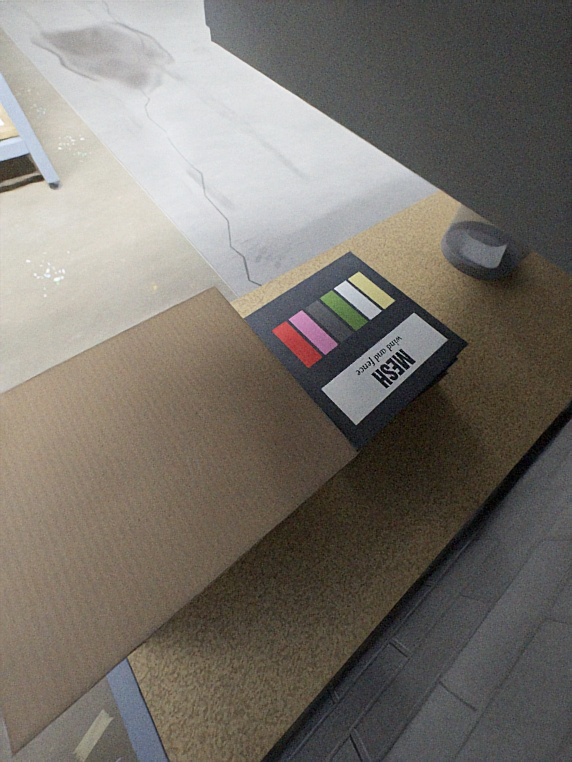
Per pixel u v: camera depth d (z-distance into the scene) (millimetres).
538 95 165
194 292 1033
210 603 465
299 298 602
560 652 264
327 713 421
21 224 1145
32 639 257
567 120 161
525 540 424
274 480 326
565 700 232
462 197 219
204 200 1267
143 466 326
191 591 278
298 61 269
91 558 285
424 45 193
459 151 207
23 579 275
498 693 273
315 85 267
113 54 1892
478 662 315
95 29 2064
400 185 1390
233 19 302
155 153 1410
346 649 448
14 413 346
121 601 271
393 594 482
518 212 198
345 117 260
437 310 763
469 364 692
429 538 522
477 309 771
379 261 835
